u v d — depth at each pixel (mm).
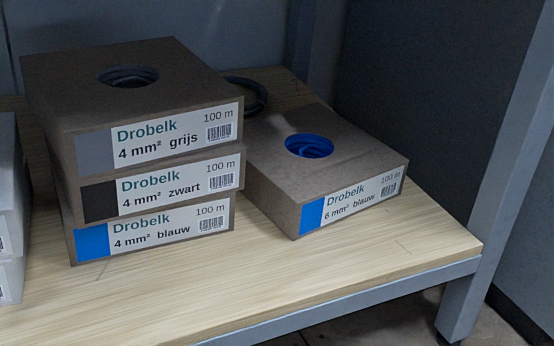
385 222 764
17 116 924
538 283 829
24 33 953
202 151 648
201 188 663
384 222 764
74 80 636
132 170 605
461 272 752
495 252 762
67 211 635
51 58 681
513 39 794
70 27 980
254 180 753
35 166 810
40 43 972
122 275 644
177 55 719
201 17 1074
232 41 1129
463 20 872
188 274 653
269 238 718
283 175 730
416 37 977
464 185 932
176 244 695
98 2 978
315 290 648
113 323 586
